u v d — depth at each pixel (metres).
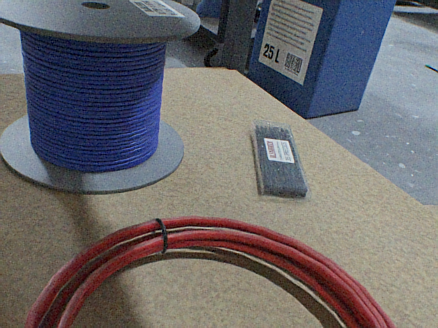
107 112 0.545
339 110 1.378
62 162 0.583
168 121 0.767
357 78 1.340
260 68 1.423
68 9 0.522
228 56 1.037
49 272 0.442
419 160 1.191
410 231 0.591
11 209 0.514
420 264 0.535
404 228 0.595
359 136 1.268
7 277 0.429
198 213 0.558
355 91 1.370
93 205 0.542
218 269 0.479
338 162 0.728
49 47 0.502
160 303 0.429
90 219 0.519
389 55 2.110
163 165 0.629
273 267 0.494
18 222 0.497
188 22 0.550
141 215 0.539
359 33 1.233
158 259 0.479
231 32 1.010
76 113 0.541
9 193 0.538
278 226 0.559
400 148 1.239
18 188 0.549
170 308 0.425
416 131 1.360
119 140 0.574
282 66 1.338
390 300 0.477
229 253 0.503
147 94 0.570
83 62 0.504
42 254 0.461
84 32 0.455
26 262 0.449
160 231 0.519
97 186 0.564
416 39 2.507
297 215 0.585
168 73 0.966
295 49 1.280
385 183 0.691
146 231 0.474
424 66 2.030
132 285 0.443
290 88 1.330
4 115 0.702
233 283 0.465
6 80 0.815
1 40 1.521
